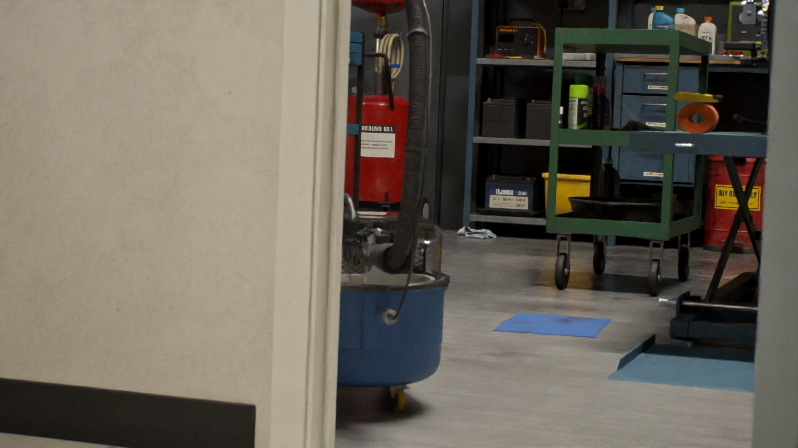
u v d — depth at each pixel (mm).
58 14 2707
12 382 2760
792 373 1512
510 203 7809
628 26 7899
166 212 2659
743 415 3222
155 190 2664
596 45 5457
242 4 2594
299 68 2552
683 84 7296
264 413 2619
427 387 3404
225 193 2622
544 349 4032
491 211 7796
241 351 2627
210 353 2646
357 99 6499
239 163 2611
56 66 2713
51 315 2742
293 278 2574
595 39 5345
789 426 1515
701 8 7805
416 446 2796
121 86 2674
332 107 2593
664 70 7321
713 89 7737
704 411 3249
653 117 7349
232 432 2627
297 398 2583
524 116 7916
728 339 4181
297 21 2549
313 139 2551
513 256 6690
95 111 2693
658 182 7406
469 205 7744
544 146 8099
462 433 2927
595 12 7978
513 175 8161
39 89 2726
